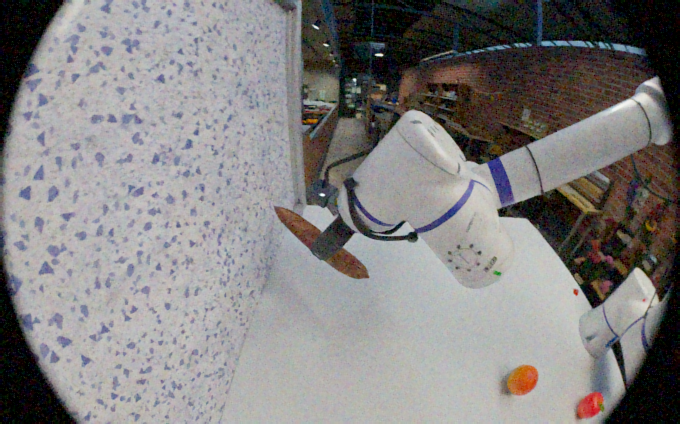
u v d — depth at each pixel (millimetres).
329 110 4615
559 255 1203
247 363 314
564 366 180
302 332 398
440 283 515
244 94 329
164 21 100
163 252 175
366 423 222
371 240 678
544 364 220
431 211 191
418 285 515
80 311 50
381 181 211
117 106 91
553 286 420
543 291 417
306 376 308
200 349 211
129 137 116
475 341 346
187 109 193
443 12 3442
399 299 479
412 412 232
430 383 282
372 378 307
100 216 90
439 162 163
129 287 117
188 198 223
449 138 205
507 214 1960
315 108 4592
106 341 67
